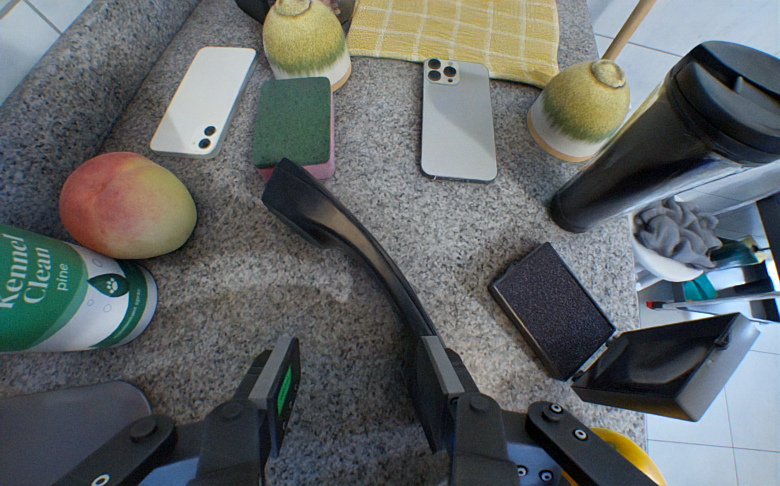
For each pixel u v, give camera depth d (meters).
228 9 0.332
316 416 0.191
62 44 0.210
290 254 0.230
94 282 0.156
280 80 0.251
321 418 0.191
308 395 0.196
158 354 0.198
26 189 0.201
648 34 0.480
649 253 0.733
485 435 0.063
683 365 0.138
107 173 0.170
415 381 0.152
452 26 0.329
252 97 0.283
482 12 0.343
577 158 0.268
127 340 0.193
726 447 0.954
